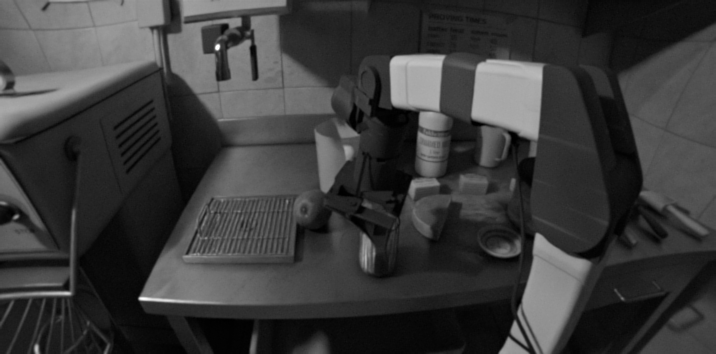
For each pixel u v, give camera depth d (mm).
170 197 945
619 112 204
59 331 722
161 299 492
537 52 988
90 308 709
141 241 755
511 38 962
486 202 772
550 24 942
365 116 417
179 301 494
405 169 910
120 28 822
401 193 483
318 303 515
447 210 705
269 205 723
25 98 479
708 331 721
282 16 881
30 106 431
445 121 794
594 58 1006
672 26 772
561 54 994
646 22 842
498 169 922
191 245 603
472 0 898
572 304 230
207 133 1026
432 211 685
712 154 699
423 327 1105
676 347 789
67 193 478
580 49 988
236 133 1014
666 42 790
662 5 670
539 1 904
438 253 619
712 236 634
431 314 1134
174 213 969
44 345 634
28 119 410
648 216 662
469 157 985
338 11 890
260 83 969
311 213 629
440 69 296
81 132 517
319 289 539
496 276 562
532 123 222
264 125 1012
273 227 656
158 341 926
